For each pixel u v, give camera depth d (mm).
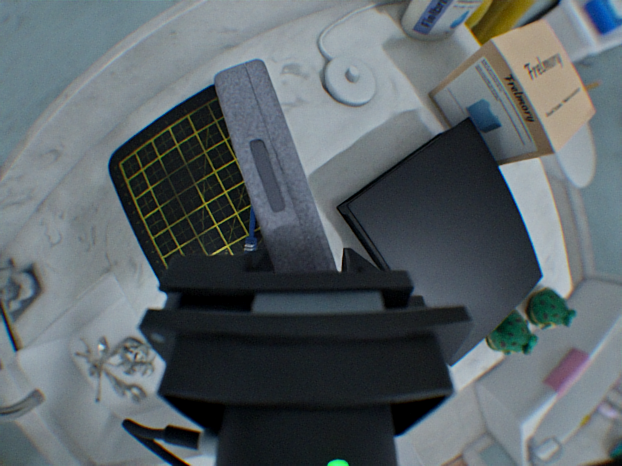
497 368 1243
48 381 351
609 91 621
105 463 338
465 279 215
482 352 300
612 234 928
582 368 787
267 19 224
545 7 414
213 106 252
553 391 815
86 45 137
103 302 384
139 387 445
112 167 252
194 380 58
